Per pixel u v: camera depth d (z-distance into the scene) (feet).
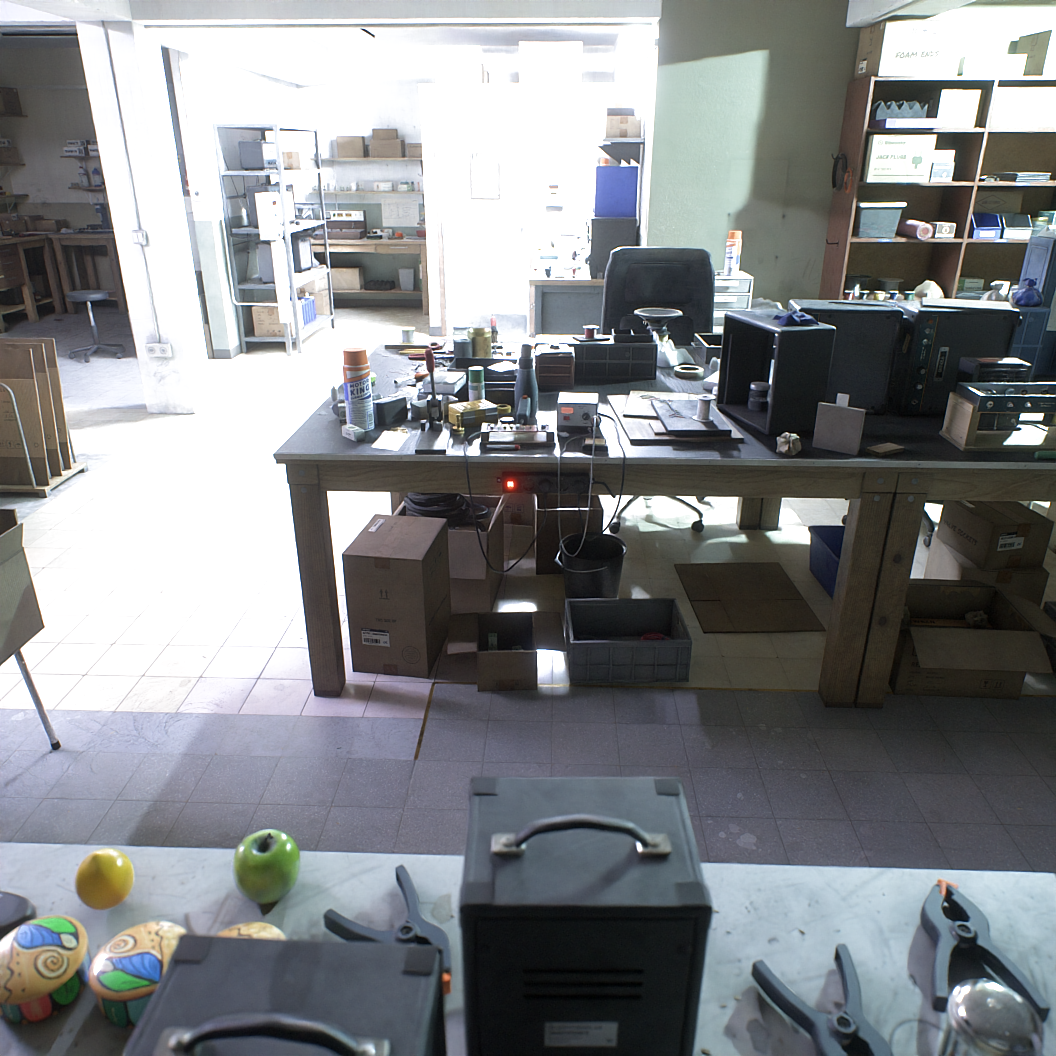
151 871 3.474
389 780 7.860
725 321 8.915
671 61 15.942
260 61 22.827
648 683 9.313
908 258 17.117
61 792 7.710
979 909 3.194
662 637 9.984
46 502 14.194
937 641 8.638
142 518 13.567
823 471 7.880
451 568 10.299
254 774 7.936
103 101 16.530
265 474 15.454
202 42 19.110
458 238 26.106
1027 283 10.170
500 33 26.159
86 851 3.574
